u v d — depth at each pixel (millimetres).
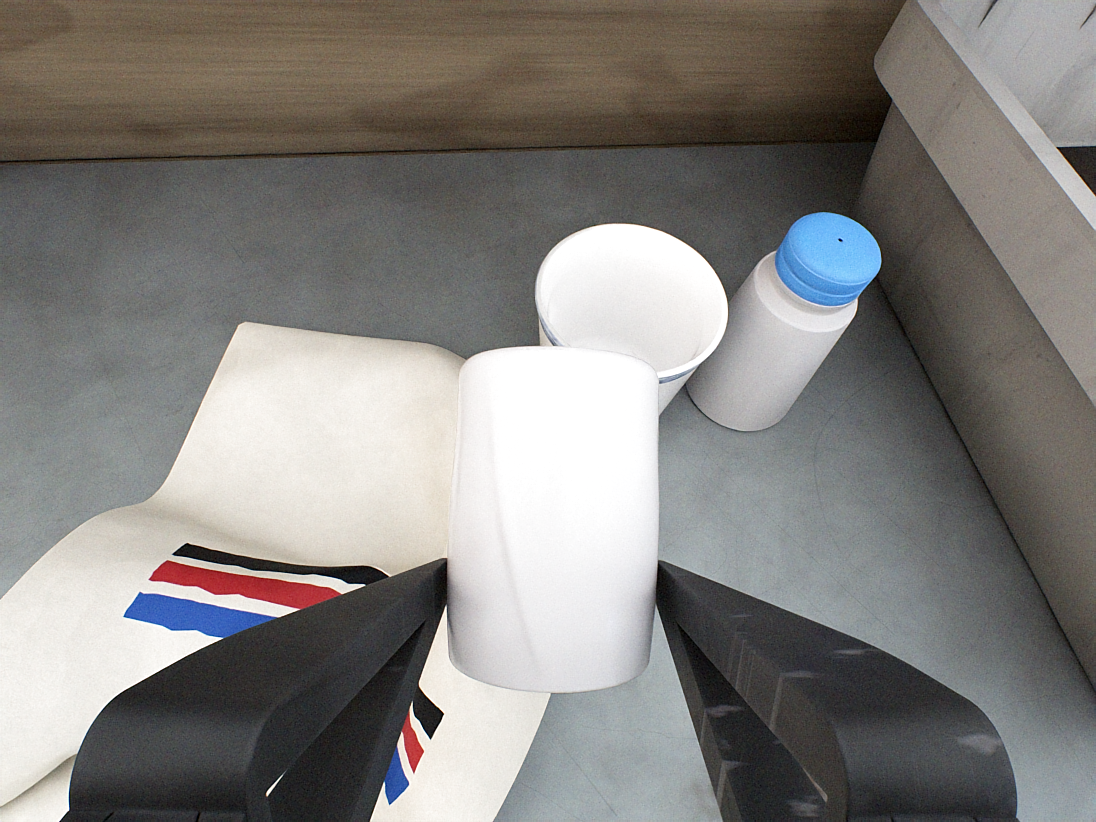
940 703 69
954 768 64
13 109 317
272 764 67
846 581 276
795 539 283
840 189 409
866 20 355
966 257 289
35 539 247
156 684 70
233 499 262
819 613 268
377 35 315
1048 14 313
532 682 113
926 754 64
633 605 120
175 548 213
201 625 193
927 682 75
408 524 266
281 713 68
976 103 254
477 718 197
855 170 420
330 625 92
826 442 311
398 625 107
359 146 372
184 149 353
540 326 238
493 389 120
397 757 210
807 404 321
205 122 341
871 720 67
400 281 331
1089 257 216
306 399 280
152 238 327
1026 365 265
